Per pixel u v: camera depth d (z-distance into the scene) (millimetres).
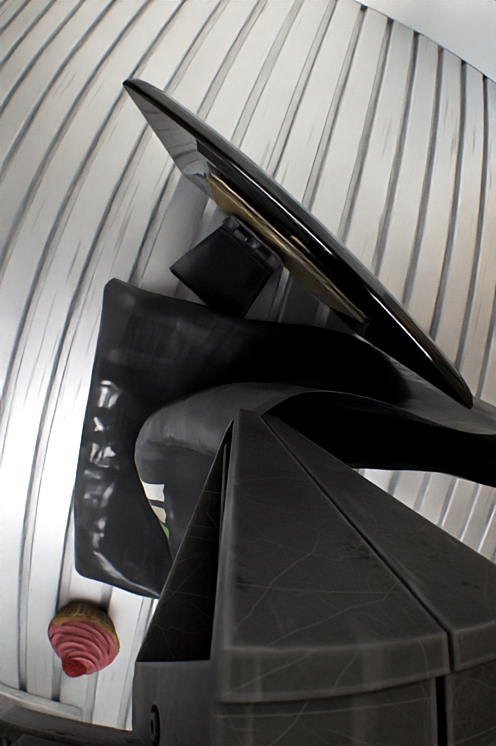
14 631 298
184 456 242
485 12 296
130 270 321
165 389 308
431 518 395
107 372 282
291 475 77
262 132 342
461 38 362
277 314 361
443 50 396
